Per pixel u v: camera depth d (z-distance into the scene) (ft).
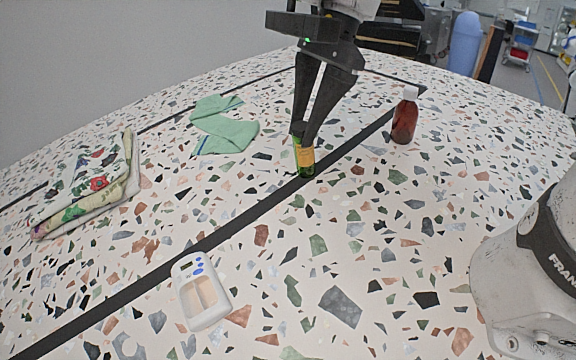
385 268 0.760
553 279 0.340
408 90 1.205
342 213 0.997
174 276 0.655
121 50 1.886
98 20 1.564
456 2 18.942
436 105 1.830
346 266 0.780
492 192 1.006
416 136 1.467
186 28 2.375
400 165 1.243
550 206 0.424
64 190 0.922
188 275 0.659
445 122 1.600
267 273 0.758
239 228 0.929
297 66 1.013
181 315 0.580
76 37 1.453
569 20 15.839
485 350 0.440
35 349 0.299
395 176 1.174
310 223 0.957
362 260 0.797
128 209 0.963
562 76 11.750
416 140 1.430
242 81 2.432
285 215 0.995
